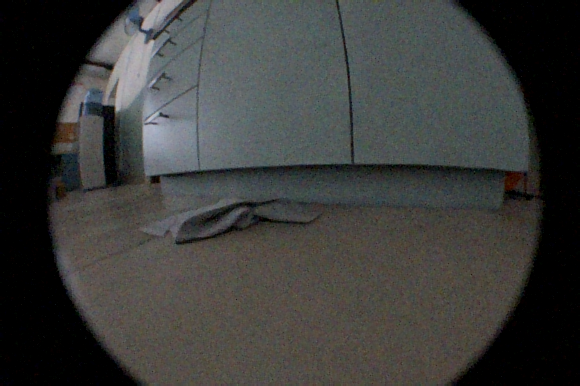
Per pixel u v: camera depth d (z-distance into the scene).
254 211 0.256
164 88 0.400
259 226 0.237
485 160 0.165
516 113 0.117
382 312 0.079
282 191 0.384
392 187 0.295
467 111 0.164
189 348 0.054
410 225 0.205
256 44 0.266
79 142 0.981
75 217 0.225
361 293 0.099
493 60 0.112
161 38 0.387
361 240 0.179
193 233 0.194
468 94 0.156
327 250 0.163
